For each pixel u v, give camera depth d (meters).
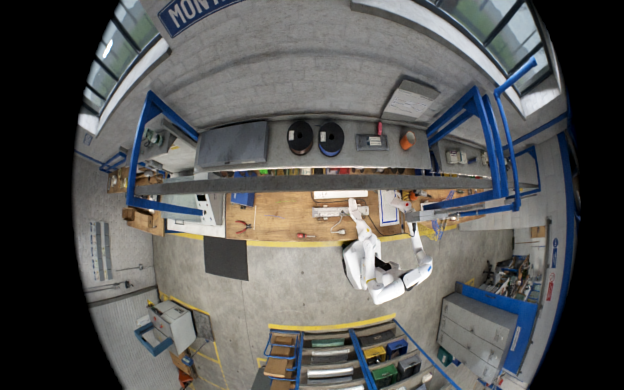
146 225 1.265
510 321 0.743
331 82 0.759
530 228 1.988
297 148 0.889
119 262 0.916
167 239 2.157
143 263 1.661
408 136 0.989
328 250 2.421
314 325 2.249
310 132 0.905
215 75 0.571
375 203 1.636
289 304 2.268
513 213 1.212
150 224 1.331
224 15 0.325
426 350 2.259
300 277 2.339
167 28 0.223
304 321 2.247
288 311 2.251
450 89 0.658
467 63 0.449
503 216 1.438
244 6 0.326
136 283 1.302
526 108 0.445
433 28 0.374
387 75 0.684
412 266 2.475
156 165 1.090
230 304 2.169
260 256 2.330
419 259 1.143
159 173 1.449
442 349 2.142
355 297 2.354
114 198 0.951
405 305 2.378
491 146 0.468
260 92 0.771
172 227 1.454
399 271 1.134
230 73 0.595
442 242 2.569
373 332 2.176
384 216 1.622
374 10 0.366
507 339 0.631
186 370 1.530
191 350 1.862
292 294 2.294
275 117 0.942
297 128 0.903
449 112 0.769
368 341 2.005
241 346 2.068
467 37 0.422
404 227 1.642
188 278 2.125
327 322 2.271
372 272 1.208
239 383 1.906
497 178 0.445
